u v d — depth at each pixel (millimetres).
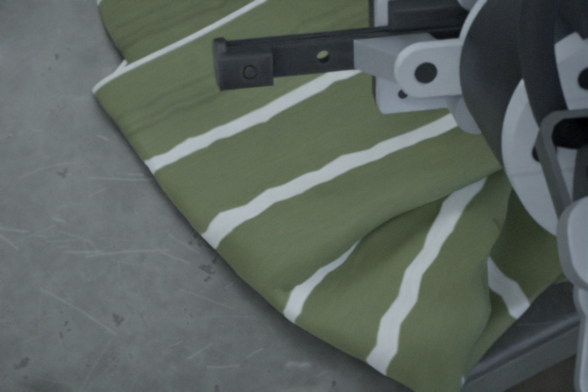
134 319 553
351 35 442
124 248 563
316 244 534
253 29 566
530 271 555
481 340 550
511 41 400
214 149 564
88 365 545
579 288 318
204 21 577
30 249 562
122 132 582
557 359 596
